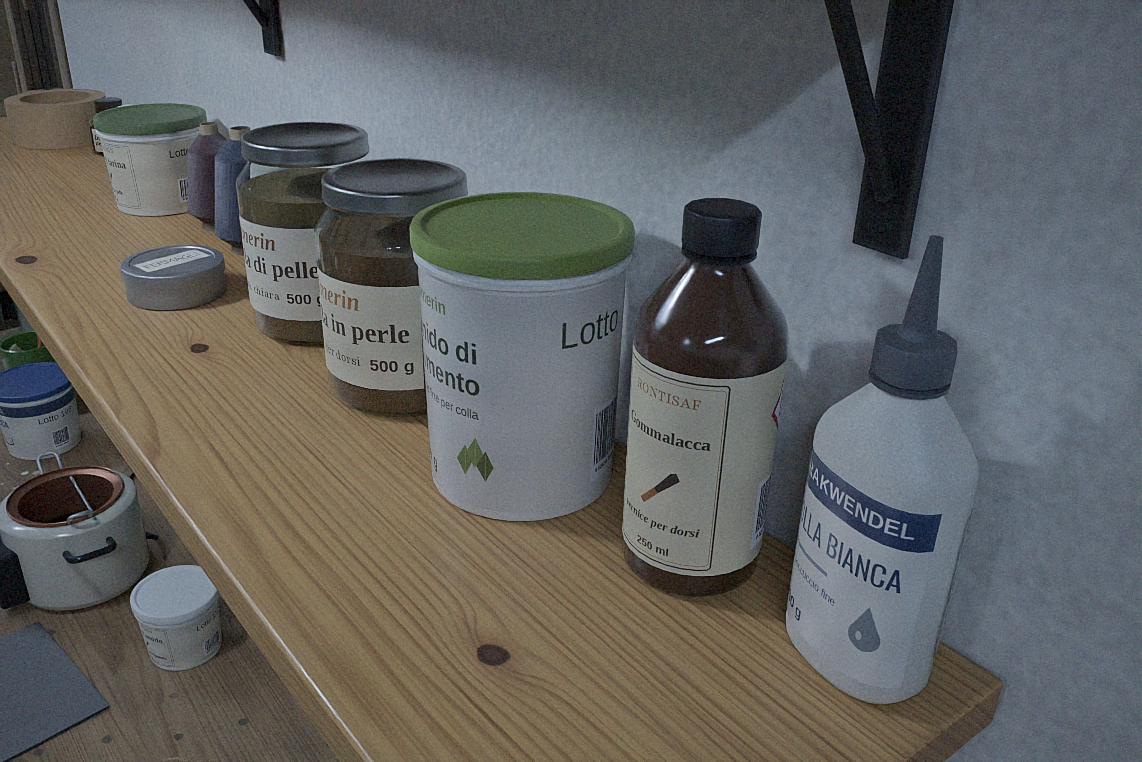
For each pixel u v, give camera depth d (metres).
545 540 0.462
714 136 0.439
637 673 0.384
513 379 0.437
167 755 1.020
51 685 1.099
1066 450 0.345
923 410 0.331
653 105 0.464
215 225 0.794
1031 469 0.358
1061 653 0.368
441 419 0.467
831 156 0.392
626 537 0.436
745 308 0.375
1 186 0.972
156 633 1.101
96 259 0.788
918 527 0.331
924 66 0.341
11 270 0.762
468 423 0.455
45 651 1.147
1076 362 0.334
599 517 0.480
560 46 0.507
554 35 0.508
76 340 0.648
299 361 0.628
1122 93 0.300
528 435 0.451
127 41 1.107
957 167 0.350
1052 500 0.355
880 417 0.335
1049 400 0.346
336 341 0.550
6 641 1.160
